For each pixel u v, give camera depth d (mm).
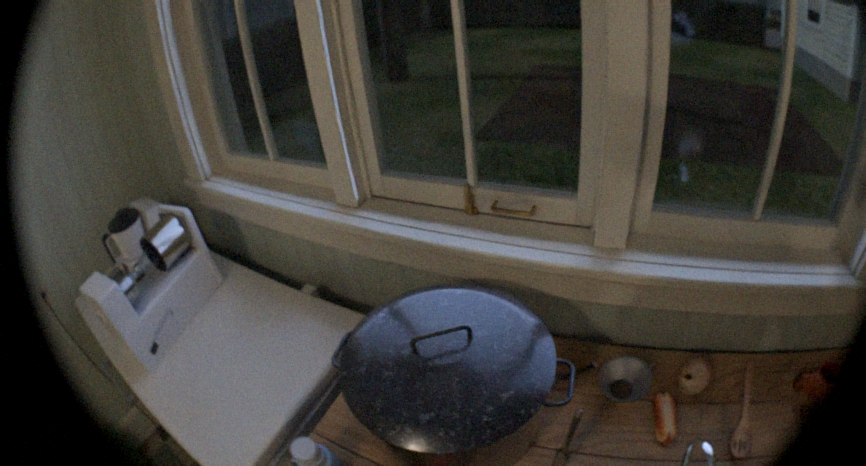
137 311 784
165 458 1110
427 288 744
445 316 646
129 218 1078
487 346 580
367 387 533
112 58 1173
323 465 538
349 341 636
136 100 1308
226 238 1401
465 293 707
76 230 1054
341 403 749
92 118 1120
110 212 1232
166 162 1384
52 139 932
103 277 710
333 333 944
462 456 467
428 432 462
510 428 466
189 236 1010
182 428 620
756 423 505
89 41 1042
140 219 1124
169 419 633
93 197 1145
